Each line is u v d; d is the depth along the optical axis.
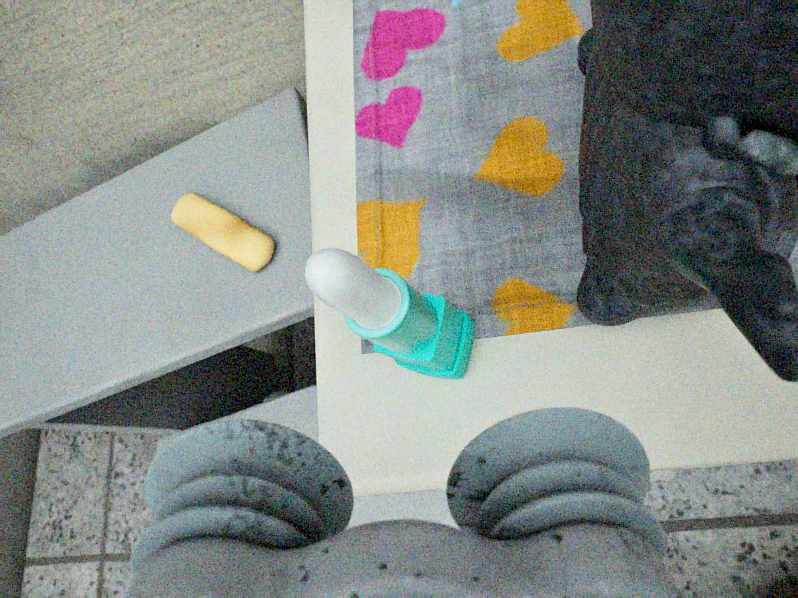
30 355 0.442
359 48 0.222
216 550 0.064
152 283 0.418
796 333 0.073
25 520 1.033
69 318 0.438
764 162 0.086
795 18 0.067
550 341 0.164
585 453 0.077
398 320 0.120
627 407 0.152
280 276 0.378
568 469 0.073
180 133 0.557
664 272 0.119
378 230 0.195
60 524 1.010
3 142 0.545
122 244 0.441
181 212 0.406
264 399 0.934
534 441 0.077
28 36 0.425
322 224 0.205
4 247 0.493
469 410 0.167
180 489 0.073
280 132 0.416
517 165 0.183
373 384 0.180
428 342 0.140
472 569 0.062
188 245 0.416
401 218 0.192
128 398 0.612
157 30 0.431
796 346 0.073
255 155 0.418
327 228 0.204
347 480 0.083
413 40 0.213
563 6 0.194
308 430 0.614
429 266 0.183
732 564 0.649
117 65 0.462
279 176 0.404
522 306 0.169
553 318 0.164
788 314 0.071
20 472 1.041
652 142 0.095
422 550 0.062
